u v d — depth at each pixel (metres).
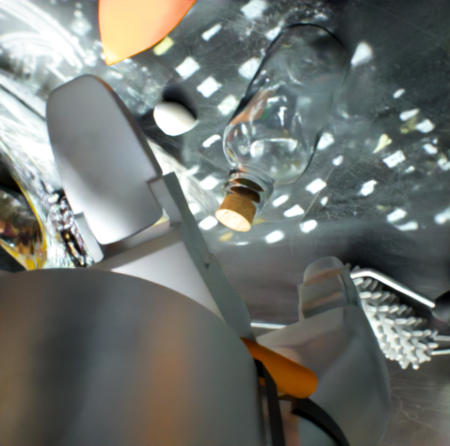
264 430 0.078
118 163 0.135
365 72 0.263
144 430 0.057
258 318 0.678
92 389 0.059
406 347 0.453
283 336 0.191
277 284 0.553
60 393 0.057
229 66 0.302
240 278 0.582
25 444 0.052
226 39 0.284
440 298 0.396
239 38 0.279
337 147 0.323
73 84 0.137
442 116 0.265
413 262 0.401
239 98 0.323
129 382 0.061
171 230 0.134
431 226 0.351
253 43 0.278
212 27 0.280
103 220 0.138
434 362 0.487
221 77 0.313
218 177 0.415
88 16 0.313
